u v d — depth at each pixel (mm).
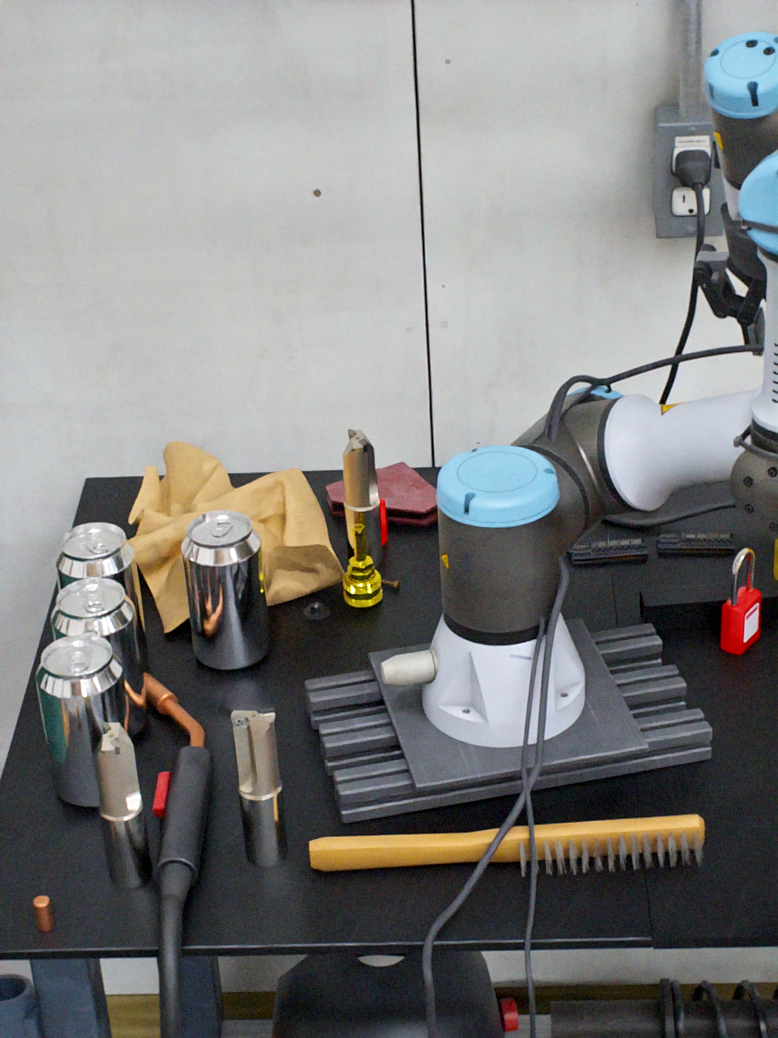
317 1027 2001
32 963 1643
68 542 1794
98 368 2114
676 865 1601
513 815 1606
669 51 1932
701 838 1606
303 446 2153
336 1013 1996
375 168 1998
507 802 1672
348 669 1833
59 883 1619
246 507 1969
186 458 2029
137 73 1957
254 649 1828
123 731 1567
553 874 1599
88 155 1999
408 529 2017
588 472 1666
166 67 1953
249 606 1804
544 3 1913
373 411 2130
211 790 1704
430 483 2086
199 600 1800
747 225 1379
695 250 1860
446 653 1673
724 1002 2303
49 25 1936
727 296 1688
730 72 1469
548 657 1642
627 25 1921
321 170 2000
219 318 2082
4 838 1667
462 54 1939
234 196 2016
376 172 2000
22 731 1782
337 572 1914
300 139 1985
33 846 1657
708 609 1851
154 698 1785
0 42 1945
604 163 1989
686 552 1958
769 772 1687
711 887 1578
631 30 1923
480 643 1649
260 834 1605
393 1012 1985
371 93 1960
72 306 2080
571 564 1952
